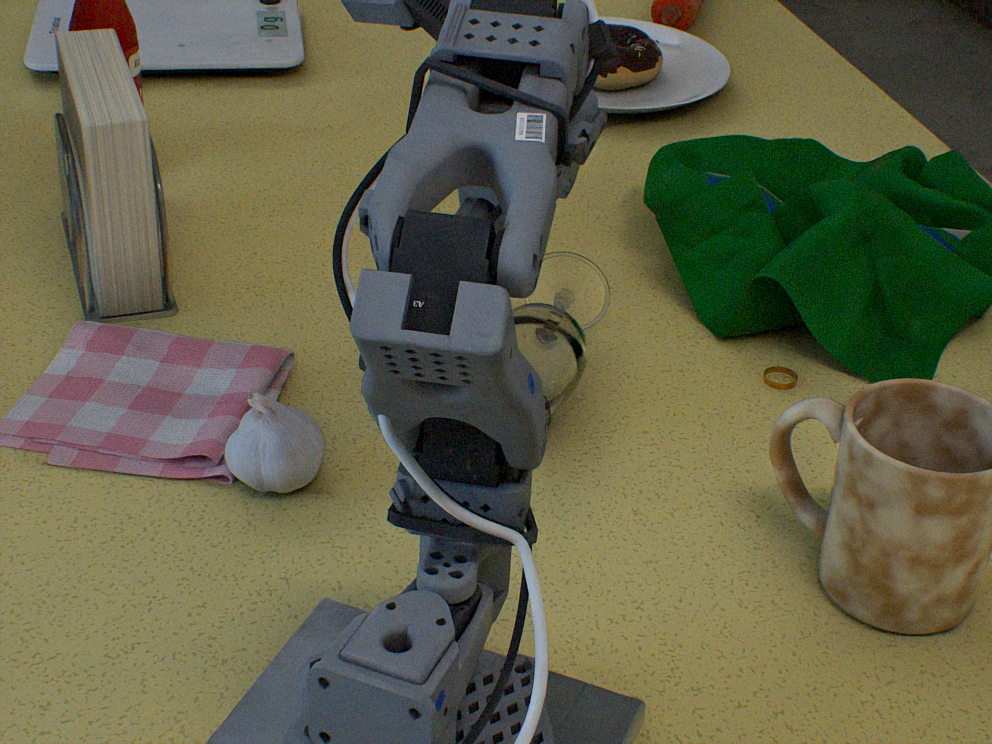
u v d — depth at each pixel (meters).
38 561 0.756
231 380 0.880
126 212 0.909
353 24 1.382
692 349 0.949
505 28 0.593
